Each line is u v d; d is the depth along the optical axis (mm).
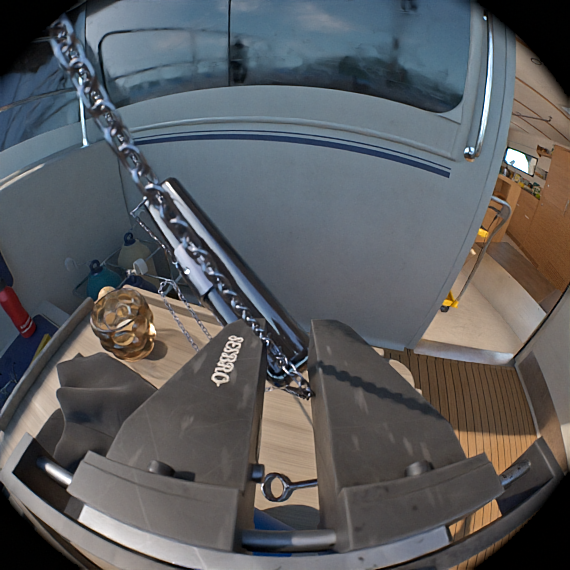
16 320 465
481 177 607
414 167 686
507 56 266
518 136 2493
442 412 883
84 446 184
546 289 1193
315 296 1152
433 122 550
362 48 458
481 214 680
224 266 131
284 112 679
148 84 659
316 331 92
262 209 951
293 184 855
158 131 823
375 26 387
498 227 872
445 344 1204
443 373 1053
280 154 795
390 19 351
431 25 313
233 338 88
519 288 1209
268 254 1077
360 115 621
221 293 55
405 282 970
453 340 1230
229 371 71
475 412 848
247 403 60
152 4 379
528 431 662
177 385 64
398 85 511
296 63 549
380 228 864
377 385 64
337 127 671
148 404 56
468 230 742
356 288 1061
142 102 717
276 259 1082
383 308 1086
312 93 611
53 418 197
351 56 489
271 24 456
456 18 249
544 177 2011
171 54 562
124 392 243
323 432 57
